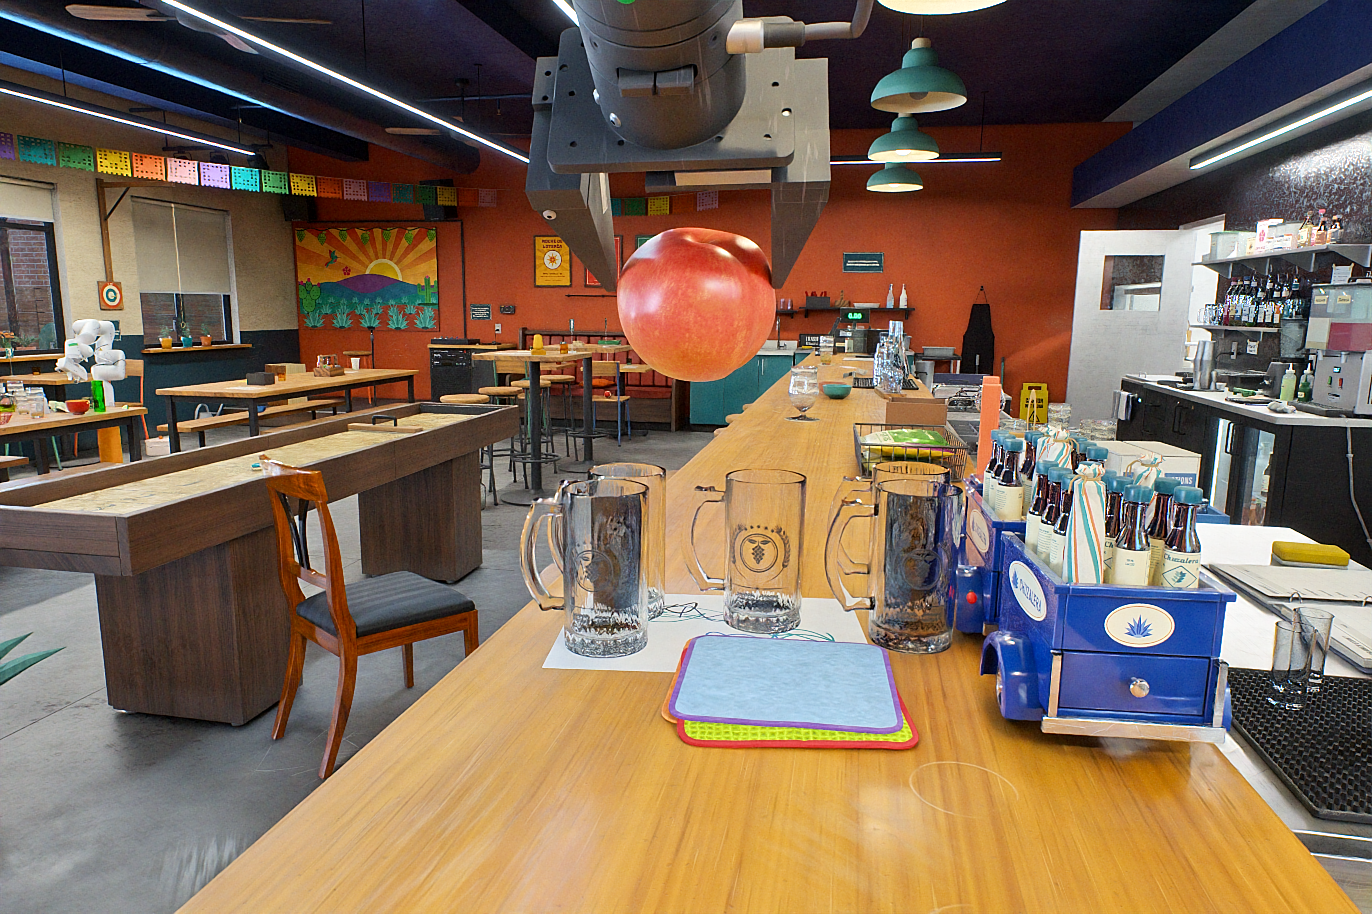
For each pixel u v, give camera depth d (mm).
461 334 10740
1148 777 600
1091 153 9025
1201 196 6836
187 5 4024
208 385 6694
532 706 696
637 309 438
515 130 9744
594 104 369
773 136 354
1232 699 1069
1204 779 599
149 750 2732
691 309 424
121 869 2159
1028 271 9334
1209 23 5870
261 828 2334
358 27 6168
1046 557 678
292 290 11018
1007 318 9455
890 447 1638
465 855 507
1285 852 518
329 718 2956
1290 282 5352
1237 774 608
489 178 10340
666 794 572
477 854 508
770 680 729
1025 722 678
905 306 9491
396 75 7454
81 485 2843
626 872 493
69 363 5086
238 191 9989
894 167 5526
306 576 2626
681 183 369
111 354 5505
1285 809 850
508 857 505
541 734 650
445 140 8992
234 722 2869
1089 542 605
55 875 2134
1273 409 4244
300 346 11206
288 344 10989
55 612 3927
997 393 1101
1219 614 592
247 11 5856
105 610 2897
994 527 779
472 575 4534
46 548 2368
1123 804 567
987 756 626
